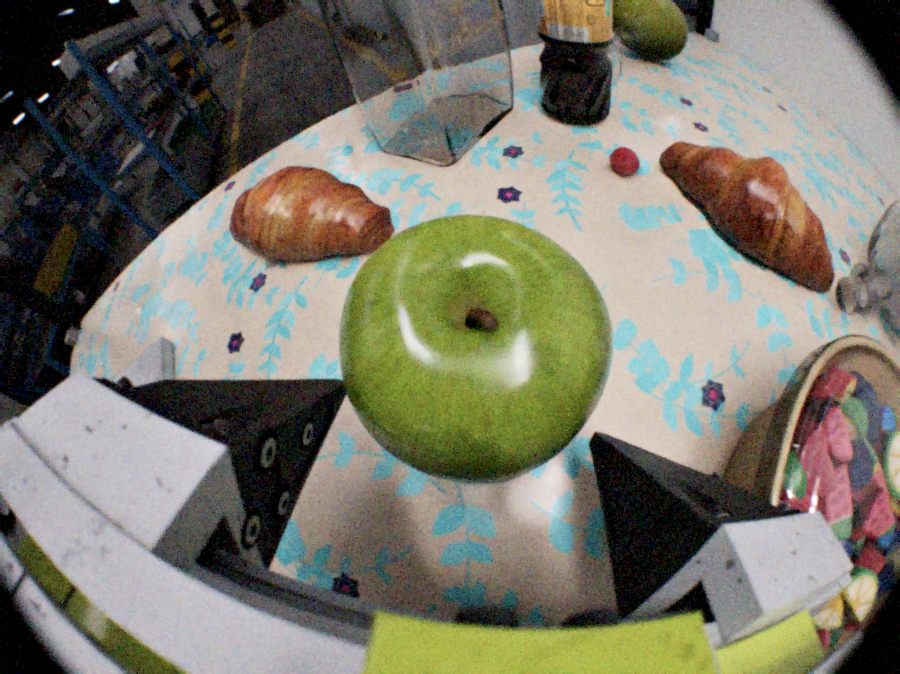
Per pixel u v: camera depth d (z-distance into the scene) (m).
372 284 0.083
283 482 0.065
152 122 1.552
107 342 0.267
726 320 0.159
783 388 0.136
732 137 0.212
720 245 0.177
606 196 0.206
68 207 3.641
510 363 0.071
